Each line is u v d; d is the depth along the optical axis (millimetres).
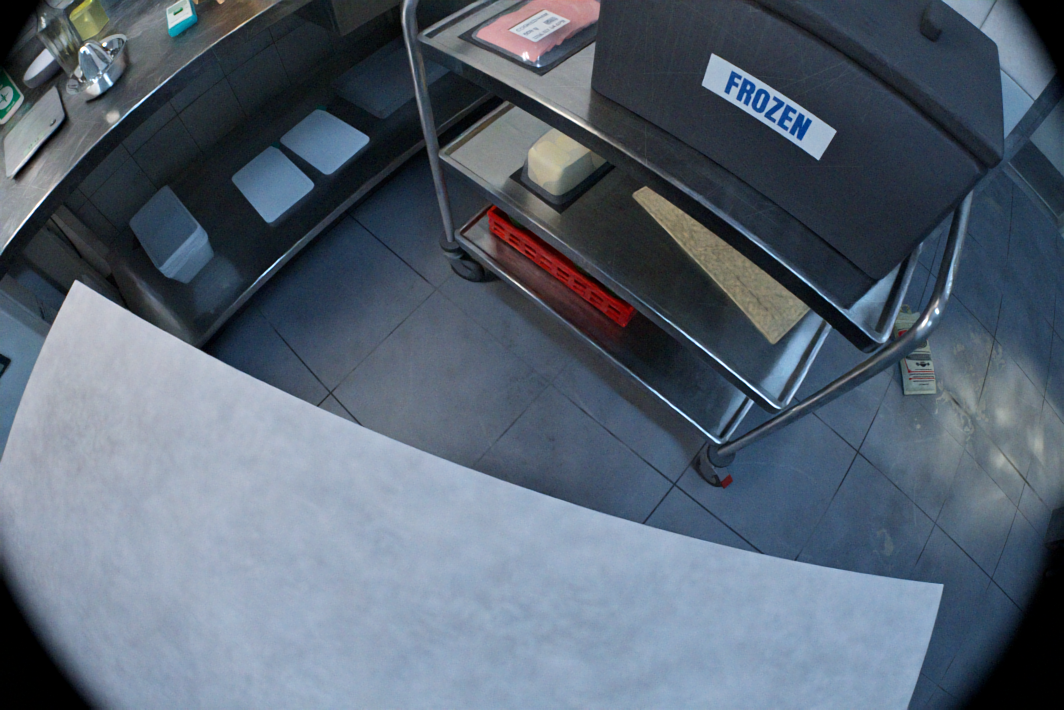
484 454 1259
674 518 1192
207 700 284
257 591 333
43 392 390
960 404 1291
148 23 726
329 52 1607
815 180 521
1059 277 1524
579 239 911
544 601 340
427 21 1665
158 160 1308
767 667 310
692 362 1126
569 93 668
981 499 1151
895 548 1120
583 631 330
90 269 1200
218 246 1249
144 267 1226
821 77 417
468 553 355
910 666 292
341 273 1463
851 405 1303
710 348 816
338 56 1573
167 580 327
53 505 340
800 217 579
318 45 1545
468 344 1376
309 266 1473
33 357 650
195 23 695
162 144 1284
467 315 1411
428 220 1537
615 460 1254
